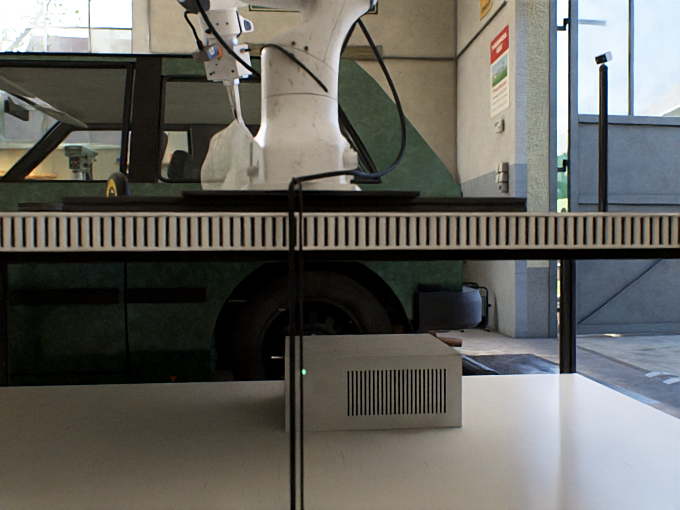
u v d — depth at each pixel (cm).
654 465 121.8
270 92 86.8
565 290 207.6
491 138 486.8
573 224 77.9
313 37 85.6
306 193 76.4
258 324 214.4
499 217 76.8
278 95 85.9
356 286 217.1
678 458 125.6
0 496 108.1
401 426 146.5
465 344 412.1
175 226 73.3
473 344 412.0
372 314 217.1
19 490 110.7
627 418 154.4
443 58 584.7
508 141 447.6
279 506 103.4
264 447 133.5
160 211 77.2
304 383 144.3
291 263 71.5
